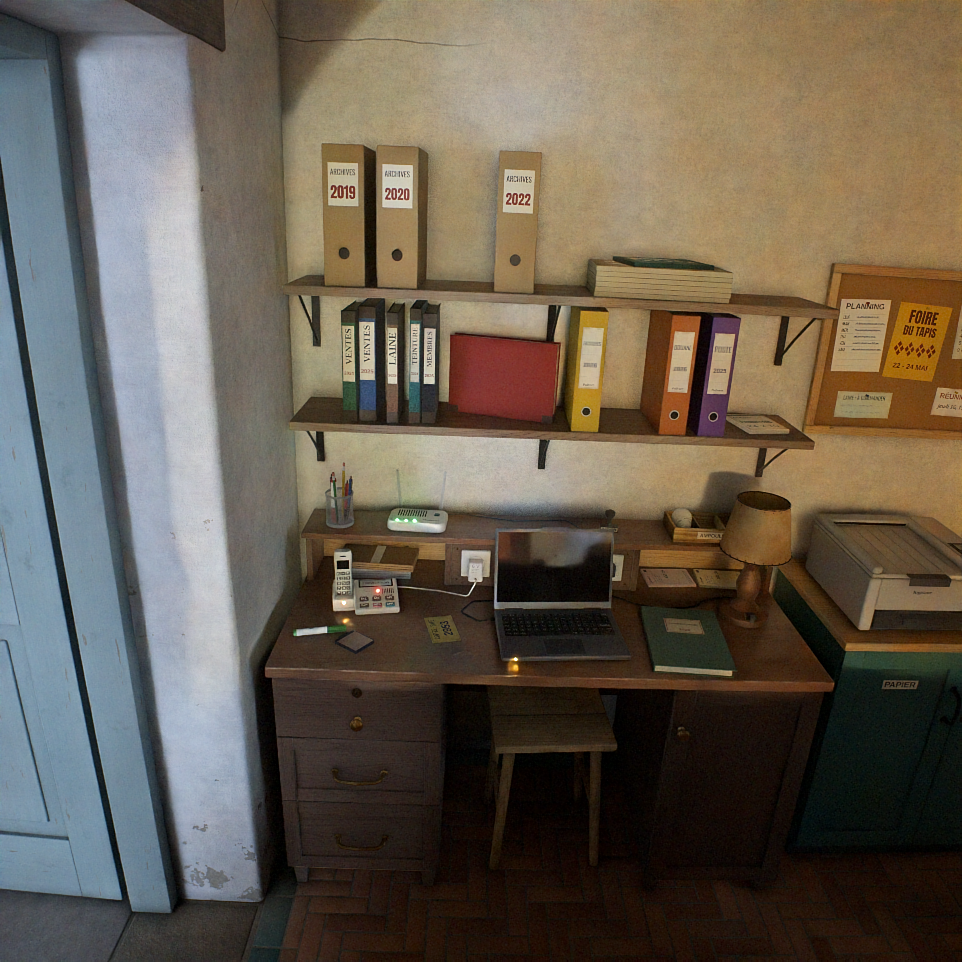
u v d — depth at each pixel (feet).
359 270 6.029
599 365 6.299
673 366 6.310
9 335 4.779
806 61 6.268
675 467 7.548
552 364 6.517
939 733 6.722
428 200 6.643
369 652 6.151
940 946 6.437
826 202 6.675
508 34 6.185
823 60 6.265
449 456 7.488
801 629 7.276
